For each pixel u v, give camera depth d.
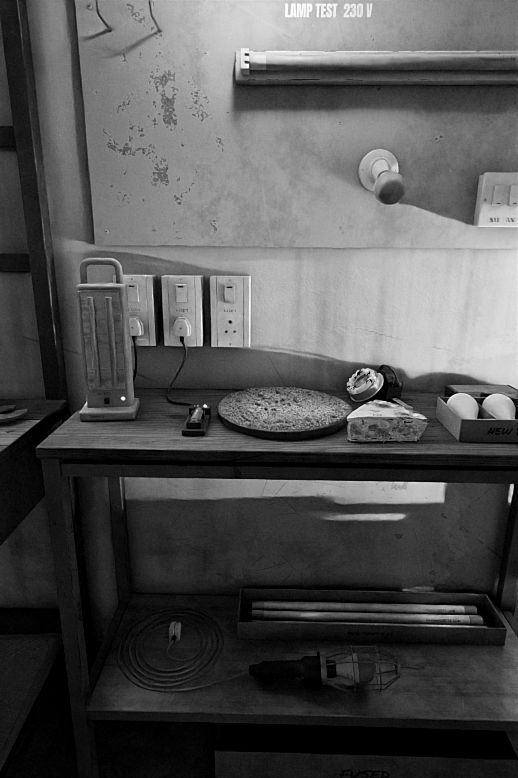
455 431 0.938
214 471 0.900
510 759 1.117
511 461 0.869
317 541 1.355
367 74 1.004
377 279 1.159
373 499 1.317
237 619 1.239
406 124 1.056
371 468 0.894
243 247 1.145
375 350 1.206
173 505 1.333
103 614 1.435
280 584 1.395
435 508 1.320
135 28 1.018
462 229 1.112
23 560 1.390
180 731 1.287
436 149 1.068
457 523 1.331
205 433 0.951
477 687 1.118
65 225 1.140
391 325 1.188
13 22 0.994
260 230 1.121
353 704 1.073
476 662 1.184
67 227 1.141
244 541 1.360
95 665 1.170
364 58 0.969
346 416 0.978
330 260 1.150
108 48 1.029
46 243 1.117
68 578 0.965
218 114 1.058
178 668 1.151
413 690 1.108
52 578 1.404
